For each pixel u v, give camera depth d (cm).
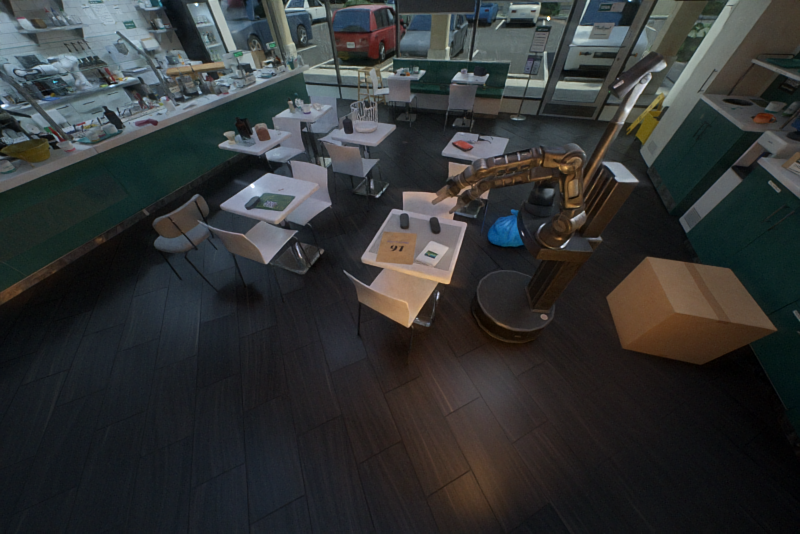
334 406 176.1
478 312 204.3
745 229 208.5
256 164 420.0
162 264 272.0
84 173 269.9
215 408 177.3
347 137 290.8
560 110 521.3
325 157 430.4
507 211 317.8
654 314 173.7
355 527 136.7
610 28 424.8
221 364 197.9
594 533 132.9
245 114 420.8
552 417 168.3
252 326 219.4
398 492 145.6
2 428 172.5
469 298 232.7
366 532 135.3
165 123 315.4
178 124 337.4
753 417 165.3
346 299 235.6
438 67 527.5
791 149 206.3
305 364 196.2
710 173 265.3
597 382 182.0
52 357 205.4
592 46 439.8
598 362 191.3
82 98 402.1
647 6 394.4
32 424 173.6
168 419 173.5
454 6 463.0
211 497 146.3
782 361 164.9
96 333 218.9
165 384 189.0
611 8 409.5
